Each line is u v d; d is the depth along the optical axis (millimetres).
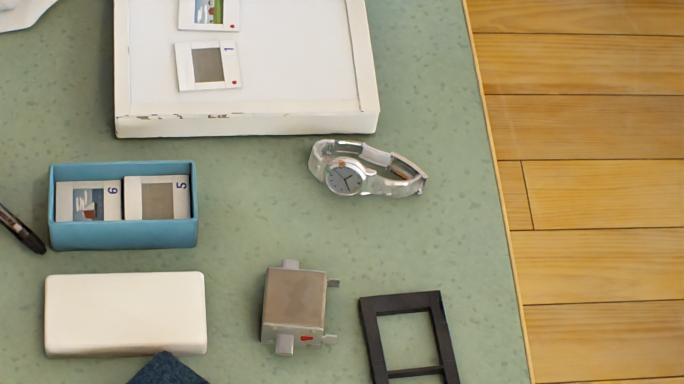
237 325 1128
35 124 1220
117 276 1126
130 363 1108
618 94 2203
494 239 1176
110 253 1158
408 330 1131
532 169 2122
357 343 1123
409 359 1117
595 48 2249
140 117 1187
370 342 1114
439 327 1123
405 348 1122
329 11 1251
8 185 1188
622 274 2034
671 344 1977
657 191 2110
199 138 1218
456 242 1174
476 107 1245
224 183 1196
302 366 1112
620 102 2194
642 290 2021
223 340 1121
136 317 1108
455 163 1214
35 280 1143
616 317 1997
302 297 1109
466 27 1293
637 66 2234
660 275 2035
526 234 2063
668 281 2030
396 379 1108
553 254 2047
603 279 2028
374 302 1133
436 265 1162
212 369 1108
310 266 1158
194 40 1229
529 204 2090
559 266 2037
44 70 1250
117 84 1199
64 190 1164
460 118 1239
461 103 1247
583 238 2063
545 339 1975
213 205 1184
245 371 1108
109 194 1164
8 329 1120
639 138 2160
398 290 1149
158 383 1066
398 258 1164
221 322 1129
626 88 2210
